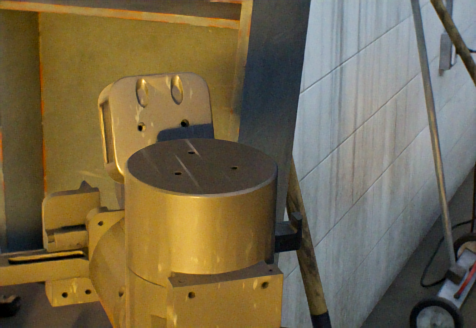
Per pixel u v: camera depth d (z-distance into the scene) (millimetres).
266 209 480
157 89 541
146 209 472
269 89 1384
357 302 3297
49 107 1519
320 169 2812
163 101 541
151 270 480
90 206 603
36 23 1483
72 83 1495
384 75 3246
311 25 2614
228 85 1414
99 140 1505
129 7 1353
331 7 2731
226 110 1425
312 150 2736
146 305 488
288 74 1437
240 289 472
